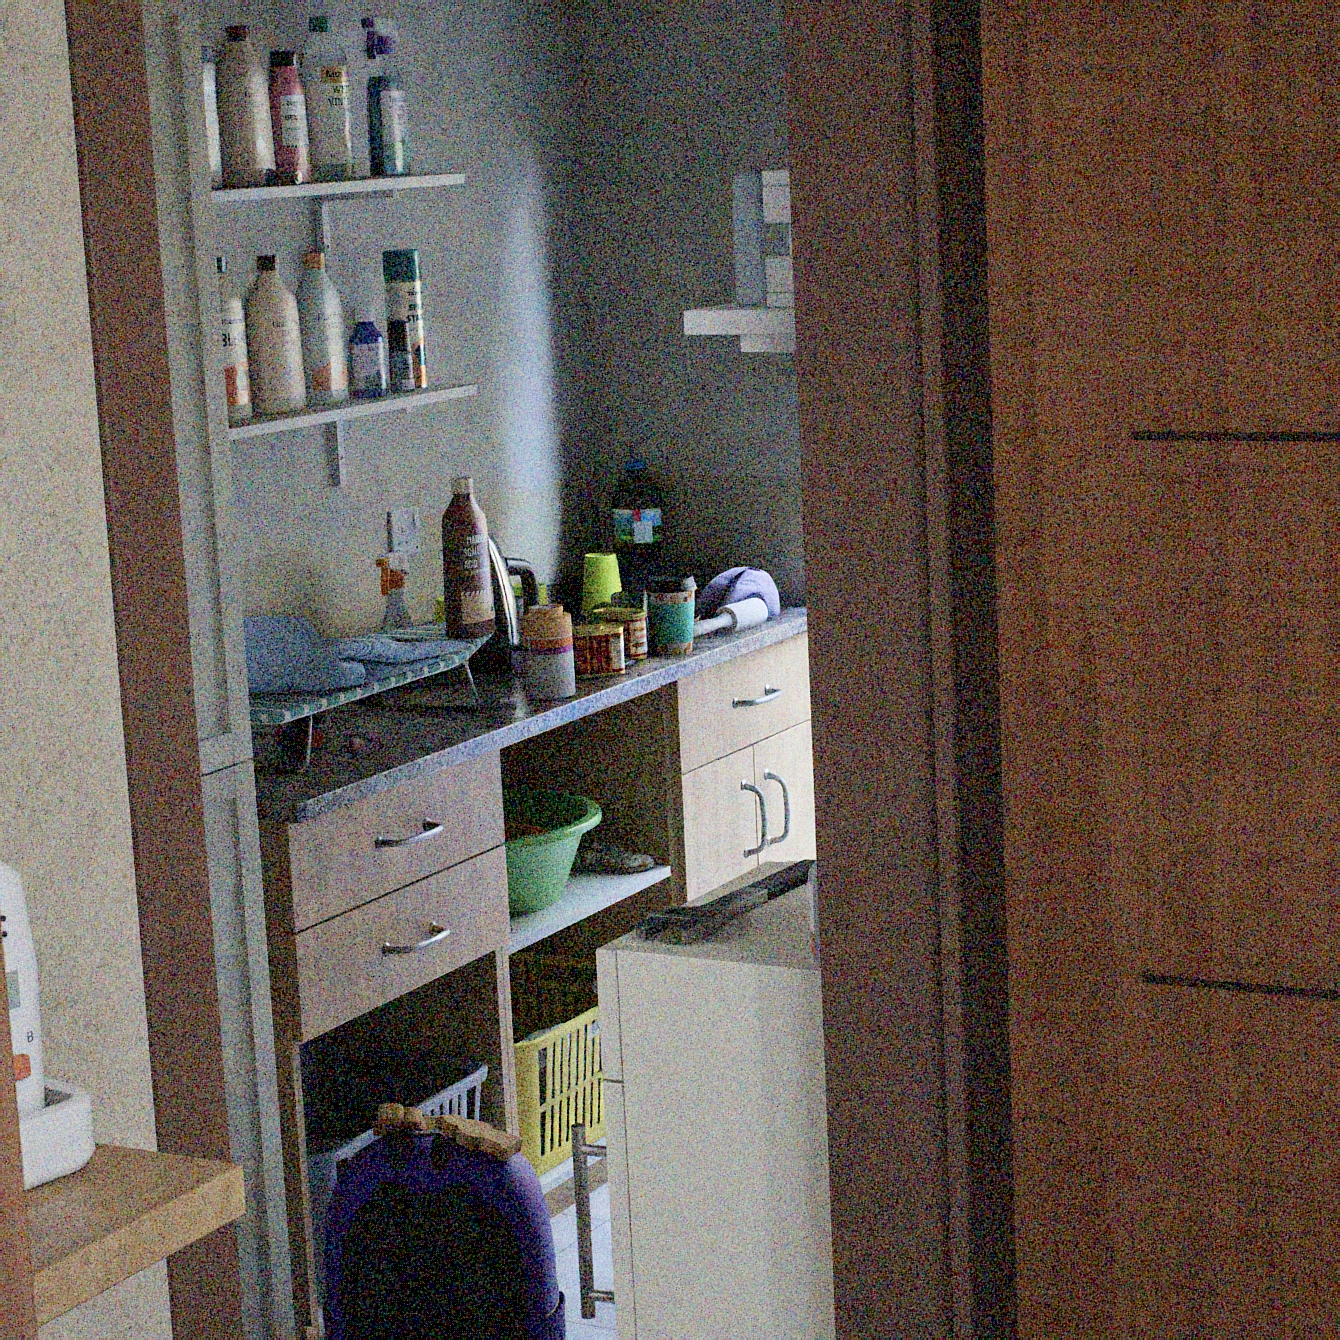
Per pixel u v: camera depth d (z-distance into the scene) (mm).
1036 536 2029
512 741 4806
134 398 1251
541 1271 4238
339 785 4416
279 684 4508
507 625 5196
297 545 5118
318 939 4406
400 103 5098
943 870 2142
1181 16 1923
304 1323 4476
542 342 5779
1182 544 1985
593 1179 5272
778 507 5807
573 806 5258
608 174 5852
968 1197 2183
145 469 1259
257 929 4267
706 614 5725
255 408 4819
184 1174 1021
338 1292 4267
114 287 1237
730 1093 2349
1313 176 1904
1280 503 1951
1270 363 1938
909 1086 2200
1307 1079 2013
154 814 1275
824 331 2124
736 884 2565
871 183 2087
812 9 2085
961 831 2142
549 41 5752
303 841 4362
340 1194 4241
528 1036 5306
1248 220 1927
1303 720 1970
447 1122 4252
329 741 4736
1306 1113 2018
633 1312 2432
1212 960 2028
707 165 5748
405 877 4598
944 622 2107
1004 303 2009
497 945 4837
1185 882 2026
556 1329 4275
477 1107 4859
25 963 1014
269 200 5006
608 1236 5058
